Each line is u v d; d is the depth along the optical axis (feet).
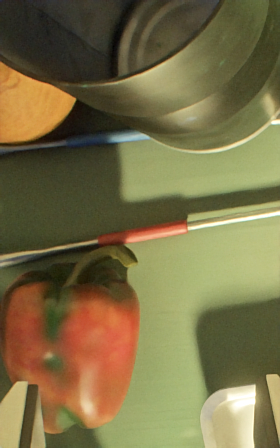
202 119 1.291
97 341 1.514
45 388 1.542
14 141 1.549
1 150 1.655
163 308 1.714
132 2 1.568
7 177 1.696
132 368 1.604
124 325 1.530
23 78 1.443
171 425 1.767
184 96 1.125
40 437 0.566
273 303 1.682
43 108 1.495
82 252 1.710
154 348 1.735
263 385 0.570
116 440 1.791
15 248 1.727
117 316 1.515
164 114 1.199
